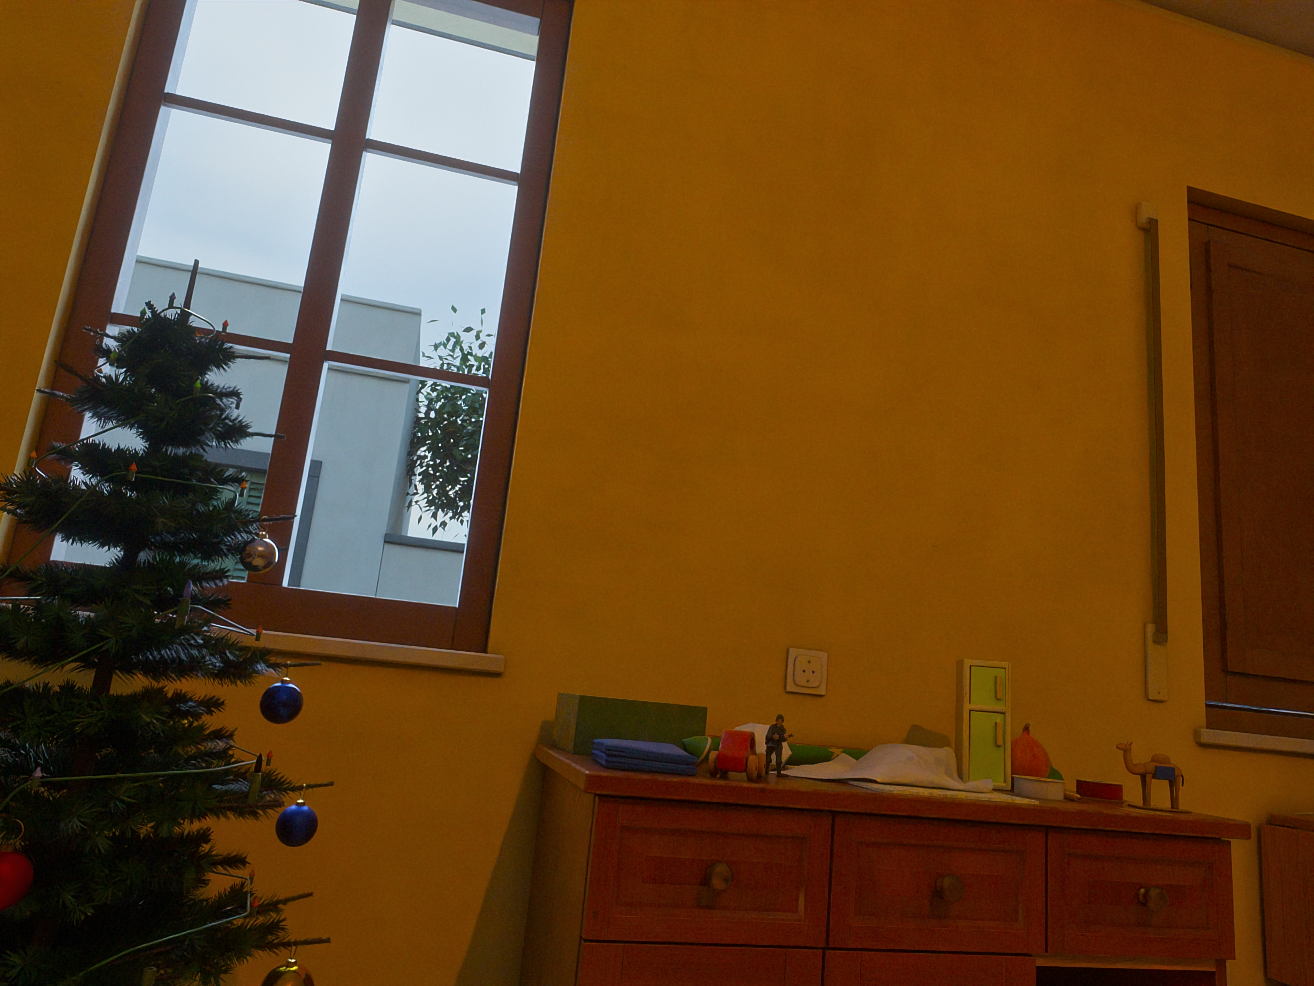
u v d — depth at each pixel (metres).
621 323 1.753
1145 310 2.099
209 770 0.934
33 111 1.545
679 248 1.816
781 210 1.894
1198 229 2.259
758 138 1.913
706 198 1.853
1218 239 2.271
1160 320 2.061
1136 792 1.853
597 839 1.096
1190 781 1.891
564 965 1.145
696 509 1.721
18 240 1.501
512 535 1.621
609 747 1.158
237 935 0.948
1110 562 1.942
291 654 1.490
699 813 1.134
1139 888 1.275
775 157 1.915
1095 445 1.990
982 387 1.941
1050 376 1.993
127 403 1.036
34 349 1.477
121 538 1.048
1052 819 1.240
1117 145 2.172
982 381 1.944
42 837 0.834
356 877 1.454
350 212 1.707
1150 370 2.069
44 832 0.838
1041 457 1.947
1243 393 2.180
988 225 2.027
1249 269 2.260
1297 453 2.185
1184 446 2.053
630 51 1.872
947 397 1.914
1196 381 2.166
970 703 1.520
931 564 1.829
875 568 1.795
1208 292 2.221
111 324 1.578
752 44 1.954
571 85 1.822
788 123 1.940
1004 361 1.969
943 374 1.922
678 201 1.835
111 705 0.938
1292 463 2.175
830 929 1.149
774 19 1.981
